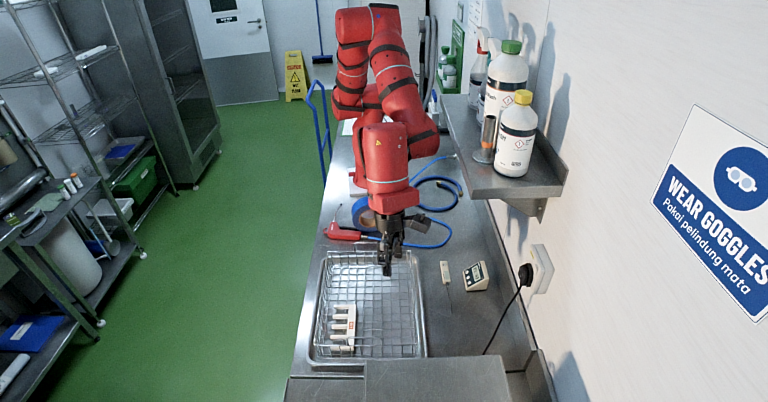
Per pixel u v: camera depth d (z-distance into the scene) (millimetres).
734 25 320
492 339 987
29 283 2014
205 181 3271
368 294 1148
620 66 517
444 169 1697
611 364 550
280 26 4473
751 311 310
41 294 2091
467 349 981
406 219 875
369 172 830
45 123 2158
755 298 307
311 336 1005
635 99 487
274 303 2182
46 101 2163
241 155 3618
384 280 1191
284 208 2917
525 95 675
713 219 355
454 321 1057
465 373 656
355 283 1185
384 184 819
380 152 795
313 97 4736
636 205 497
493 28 1174
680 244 408
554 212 787
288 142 3786
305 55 4709
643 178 479
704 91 362
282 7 4331
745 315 318
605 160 577
